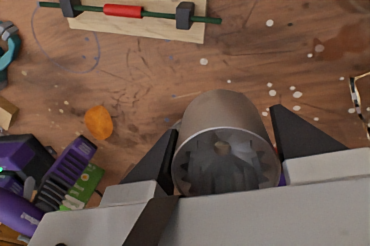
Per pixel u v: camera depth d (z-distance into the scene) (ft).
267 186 0.358
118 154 1.725
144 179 0.356
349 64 0.915
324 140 0.281
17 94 1.604
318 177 0.243
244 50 0.994
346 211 0.181
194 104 0.450
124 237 0.247
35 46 1.291
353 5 0.794
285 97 1.079
